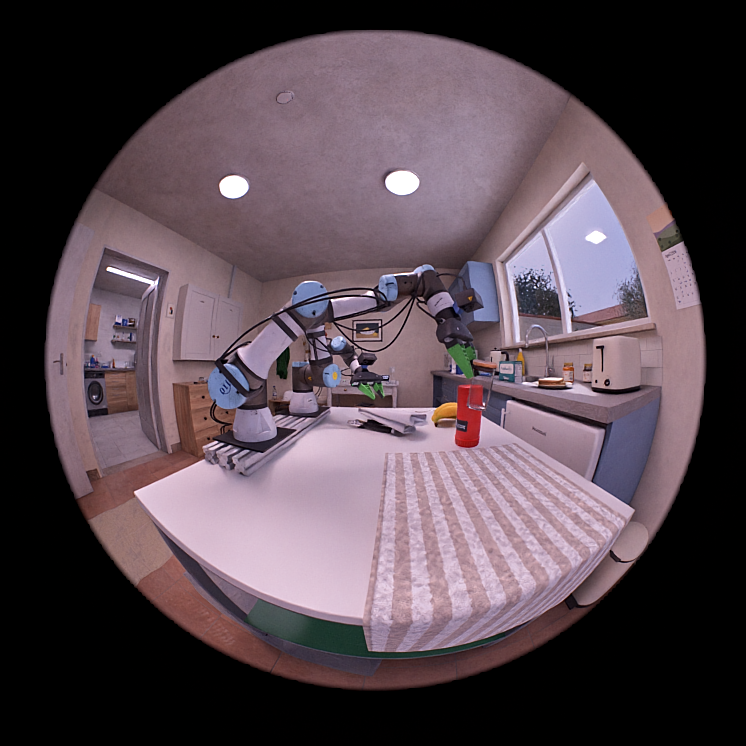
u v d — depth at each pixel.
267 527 0.204
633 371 0.288
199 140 0.375
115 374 1.579
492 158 0.827
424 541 0.195
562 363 0.984
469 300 0.391
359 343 3.103
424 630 0.064
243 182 0.989
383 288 0.453
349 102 0.489
